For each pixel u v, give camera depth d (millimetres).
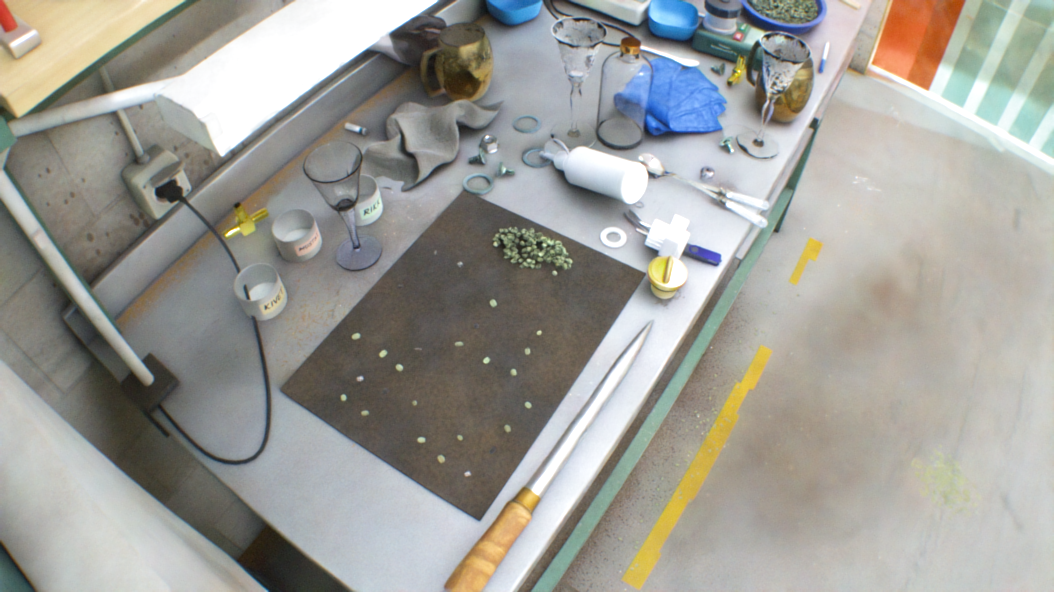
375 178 1025
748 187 1015
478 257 926
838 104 2546
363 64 1095
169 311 876
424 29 1154
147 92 478
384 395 800
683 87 1112
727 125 1105
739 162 1049
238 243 949
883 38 2911
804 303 1947
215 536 1368
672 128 1050
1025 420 1682
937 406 1727
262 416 784
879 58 2791
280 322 866
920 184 2276
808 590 1444
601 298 885
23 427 228
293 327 861
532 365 826
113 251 846
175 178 835
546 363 827
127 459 1032
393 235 955
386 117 1114
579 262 921
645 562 1505
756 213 984
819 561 1485
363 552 689
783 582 1460
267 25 512
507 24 1277
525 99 1140
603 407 780
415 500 726
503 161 1045
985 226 2158
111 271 831
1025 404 1714
